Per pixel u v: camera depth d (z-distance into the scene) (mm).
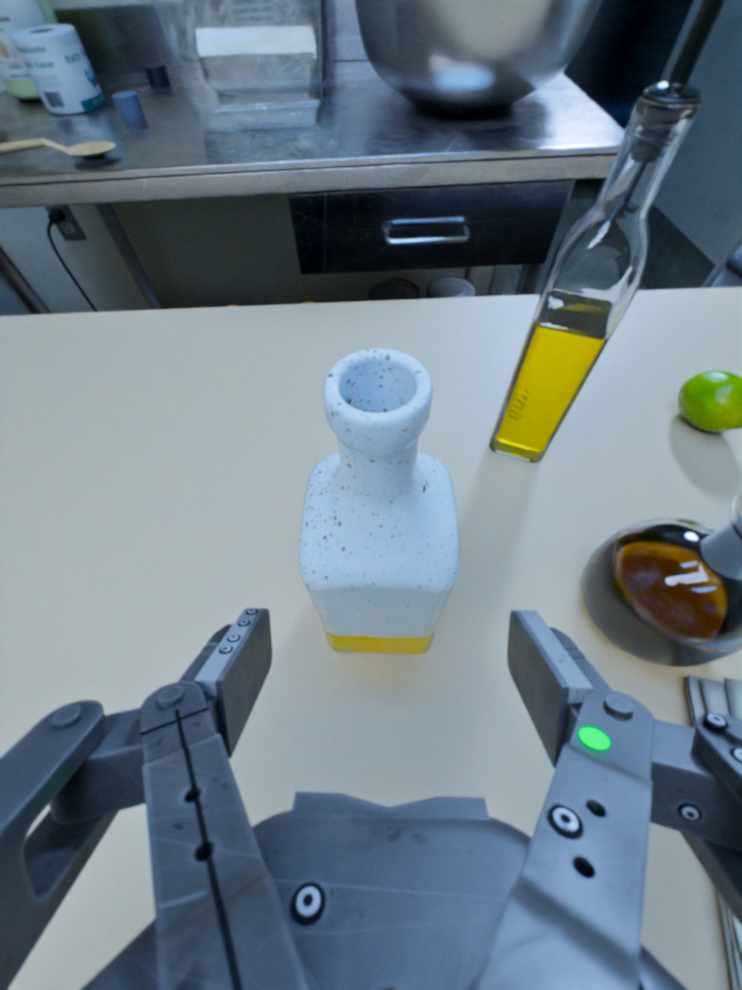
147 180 613
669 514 369
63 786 75
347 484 165
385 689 298
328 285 1386
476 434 428
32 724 293
